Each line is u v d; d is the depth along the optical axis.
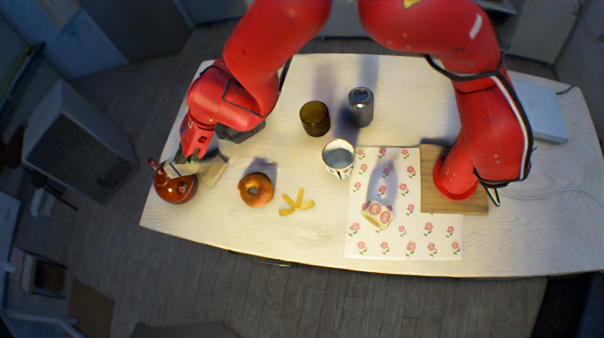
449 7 0.197
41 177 1.653
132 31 2.205
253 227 0.724
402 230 0.641
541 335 0.879
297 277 1.430
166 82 2.330
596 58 0.974
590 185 0.532
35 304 1.682
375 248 0.639
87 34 2.212
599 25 0.851
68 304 1.607
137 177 1.945
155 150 2.010
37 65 2.498
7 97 2.028
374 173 0.716
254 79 0.369
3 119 2.109
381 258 0.626
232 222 0.742
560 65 1.452
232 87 0.479
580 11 1.013
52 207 2.096
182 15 2.406
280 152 0.799
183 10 2.397
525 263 0.524
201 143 0.613
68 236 1.892
